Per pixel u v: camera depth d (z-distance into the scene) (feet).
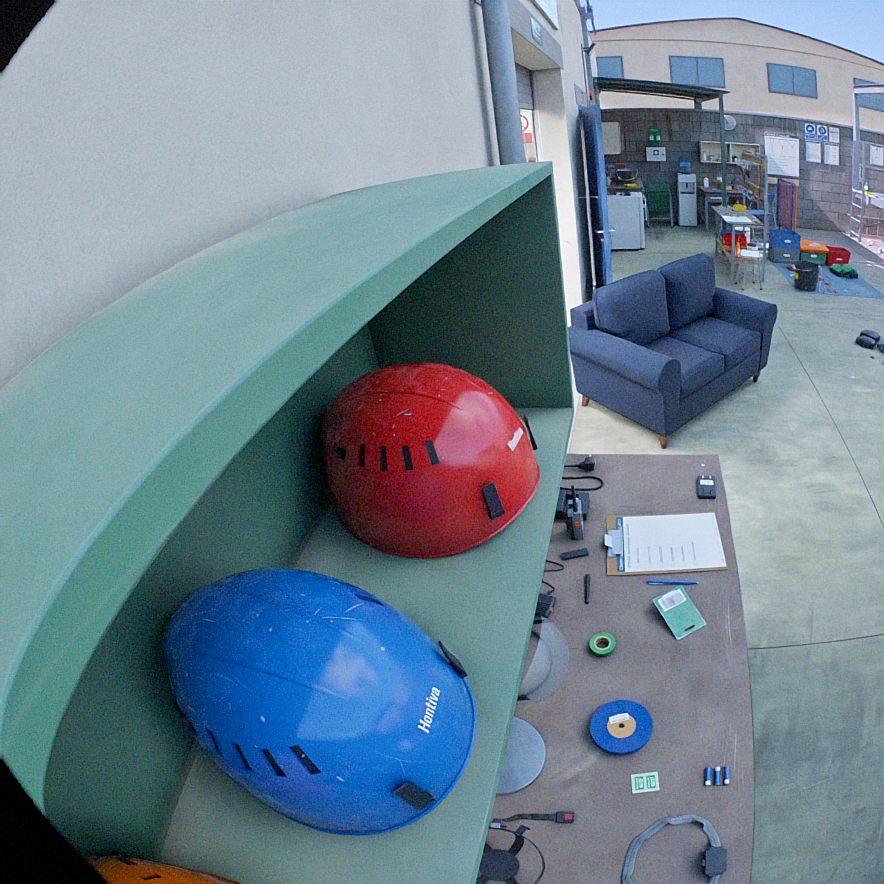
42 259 0.651
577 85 12.858
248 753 0.664
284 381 0.386
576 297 12.652
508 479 1.616
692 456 5.423
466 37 3.491
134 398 0.329
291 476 1.682
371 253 0.616
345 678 0.786
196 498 0.281
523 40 5.871
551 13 7.631
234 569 1.330
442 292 2.101
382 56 2.213
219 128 1.219
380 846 0.780
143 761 0.716
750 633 6.205
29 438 0.302
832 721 4.711
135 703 0.783
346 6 1.730
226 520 1.319
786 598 6.586
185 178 1.131
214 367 0.354
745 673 3.164
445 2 2.919
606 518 4.757
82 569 0.172
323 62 1.706
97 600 0.179
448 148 3.383
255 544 1.450
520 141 4.317
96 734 0.591
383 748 0.759
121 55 0.654
